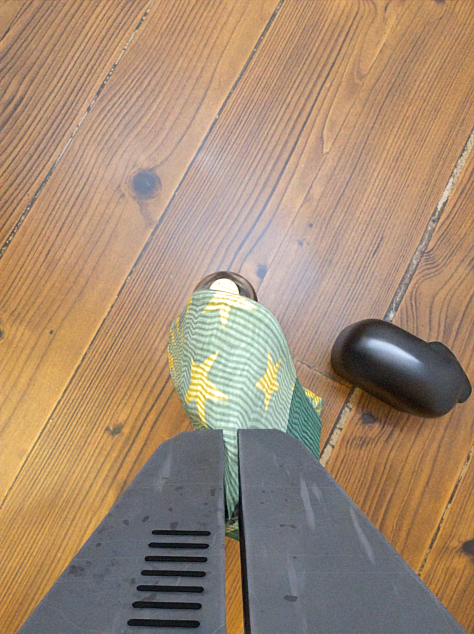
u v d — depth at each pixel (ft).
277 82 1.166
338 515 0.289
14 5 1.175
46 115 1.136
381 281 1.102
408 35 1.195
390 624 0.224
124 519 0.285
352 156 1.144
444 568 1.017
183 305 1.081
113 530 0.277
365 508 1.030
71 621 0.225
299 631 0.220
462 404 1.068
